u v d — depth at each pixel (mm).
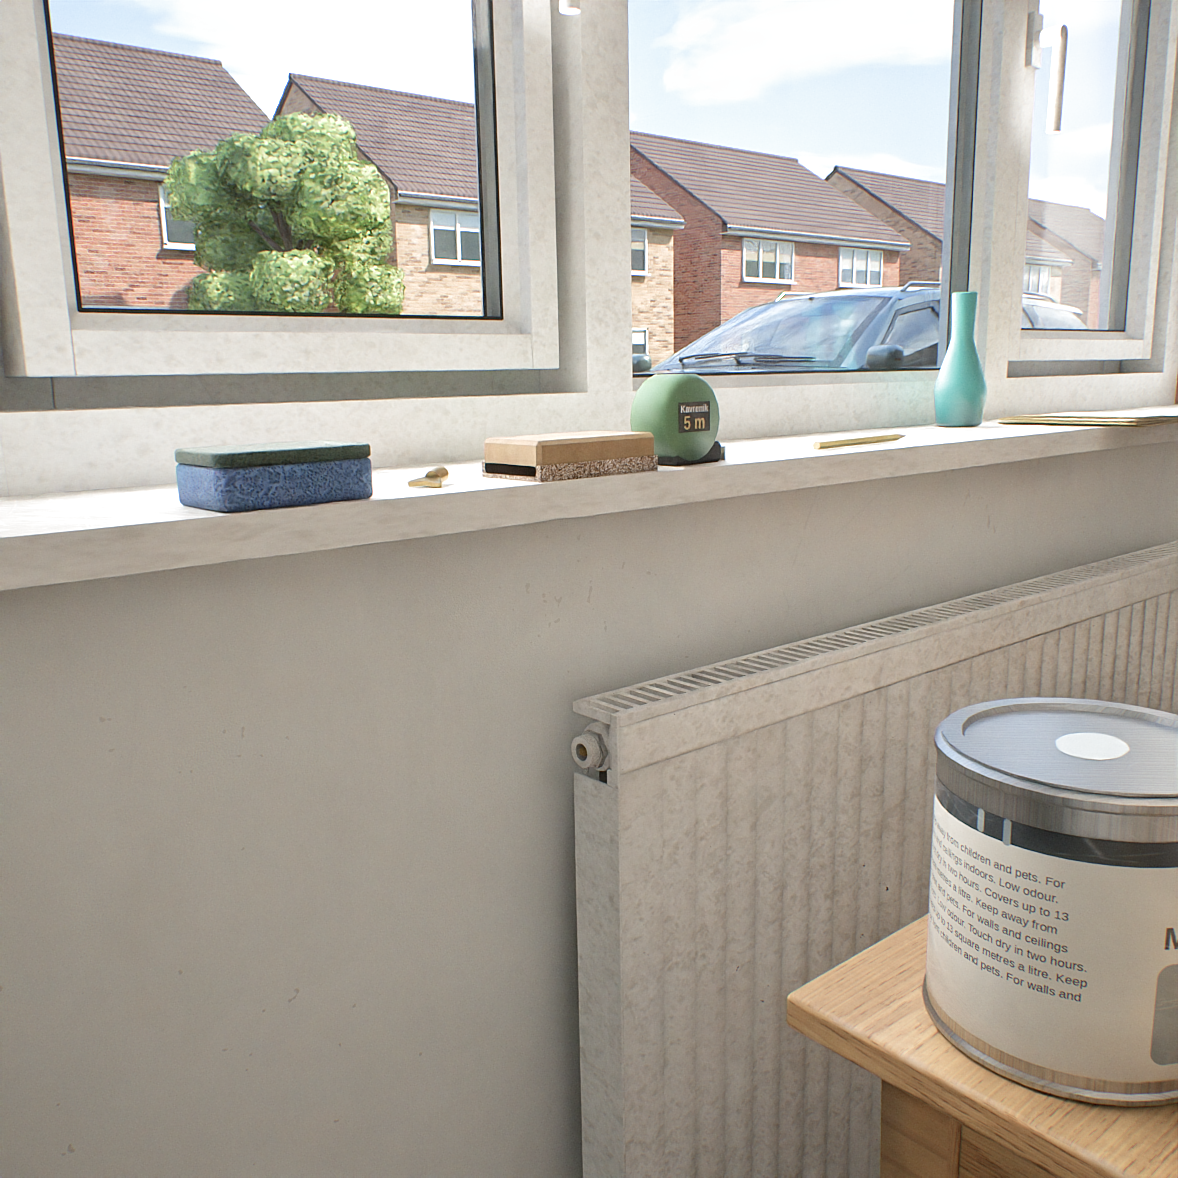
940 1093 553
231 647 623
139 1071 623
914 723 968
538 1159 843
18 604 547
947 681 988
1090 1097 527
